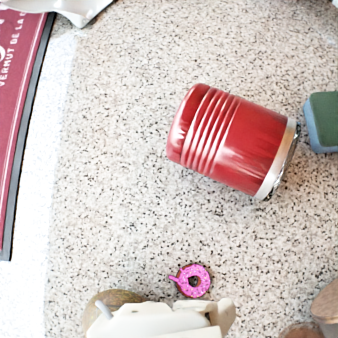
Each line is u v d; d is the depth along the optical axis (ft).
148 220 1.140
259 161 0.898
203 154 0.946
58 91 1.283
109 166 1.194
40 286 1.104
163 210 1.146
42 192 1.186
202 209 1.139
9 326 1.072
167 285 1.085
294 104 1.212
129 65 1.291
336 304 0.836
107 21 1.355
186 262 1.100
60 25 1.370
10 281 1.113
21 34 1.359
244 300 1.057
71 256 1.125
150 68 1.281
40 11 1.271
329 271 1.060
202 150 0.940
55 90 1.286
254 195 0.991
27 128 1.244
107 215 1.152
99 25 1.353
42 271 1.117
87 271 1.109
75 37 1.345
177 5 1.355
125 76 1.279
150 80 1.268
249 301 1.056
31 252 1.135
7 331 1.067
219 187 1.154
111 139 1.219
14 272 1.120
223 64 1.268
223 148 0.916
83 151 1.214
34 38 1.346
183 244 1.114
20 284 1.108
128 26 1.341
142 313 0.521
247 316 1.044
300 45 1.275
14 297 1.098
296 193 1.132
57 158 1.214
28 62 1.315
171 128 0.950
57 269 1.116
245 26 1.309
